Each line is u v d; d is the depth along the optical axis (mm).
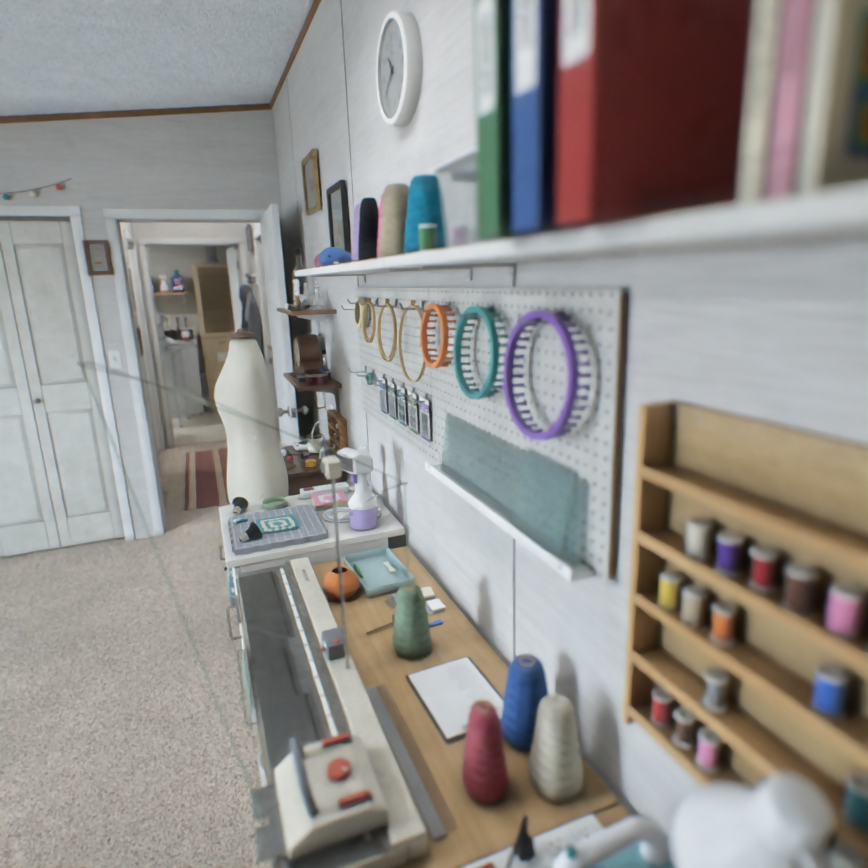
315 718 1184
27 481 3694
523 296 1119
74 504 3820
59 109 3261
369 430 2397
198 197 3674
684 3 489
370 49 1829
